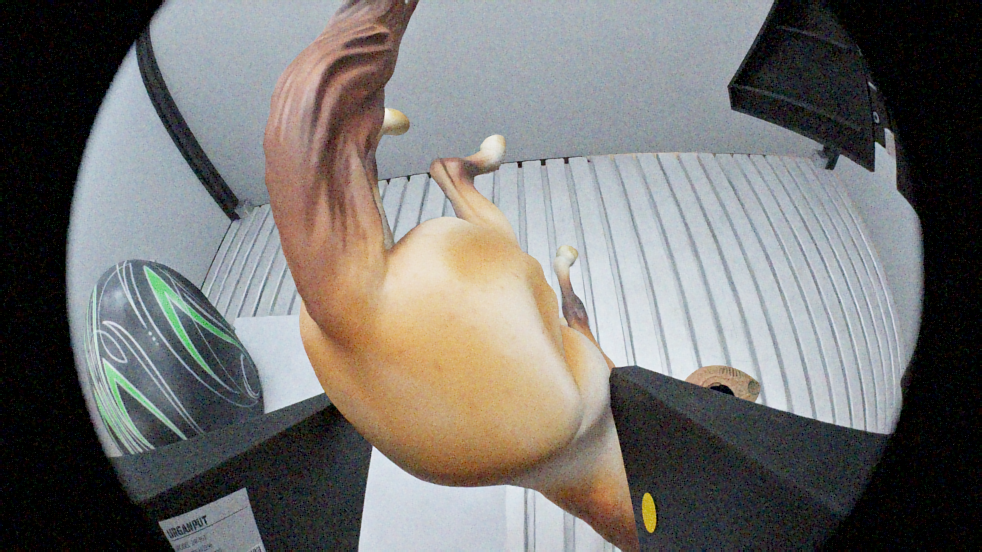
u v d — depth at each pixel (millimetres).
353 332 54
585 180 532
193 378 257
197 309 305
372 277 55
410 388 57
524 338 60
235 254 577
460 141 547
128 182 352
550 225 508
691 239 451
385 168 588
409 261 59
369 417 61
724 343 364
